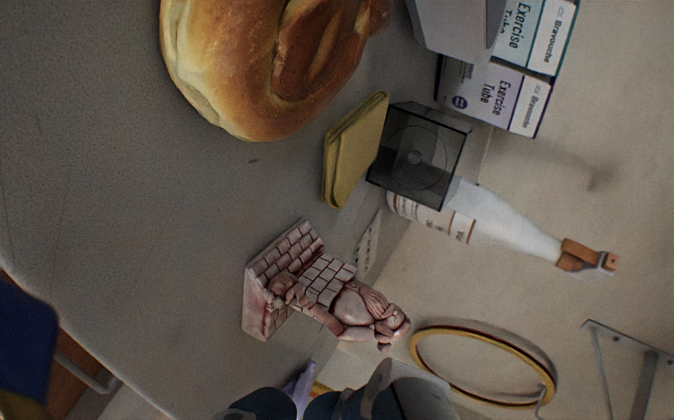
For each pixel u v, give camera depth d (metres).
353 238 0.508
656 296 0.705
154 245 0.207
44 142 0.131
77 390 1.451
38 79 0.120
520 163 0.683
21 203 0.131
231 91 0.157
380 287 1.170
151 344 0.234
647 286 0.703
